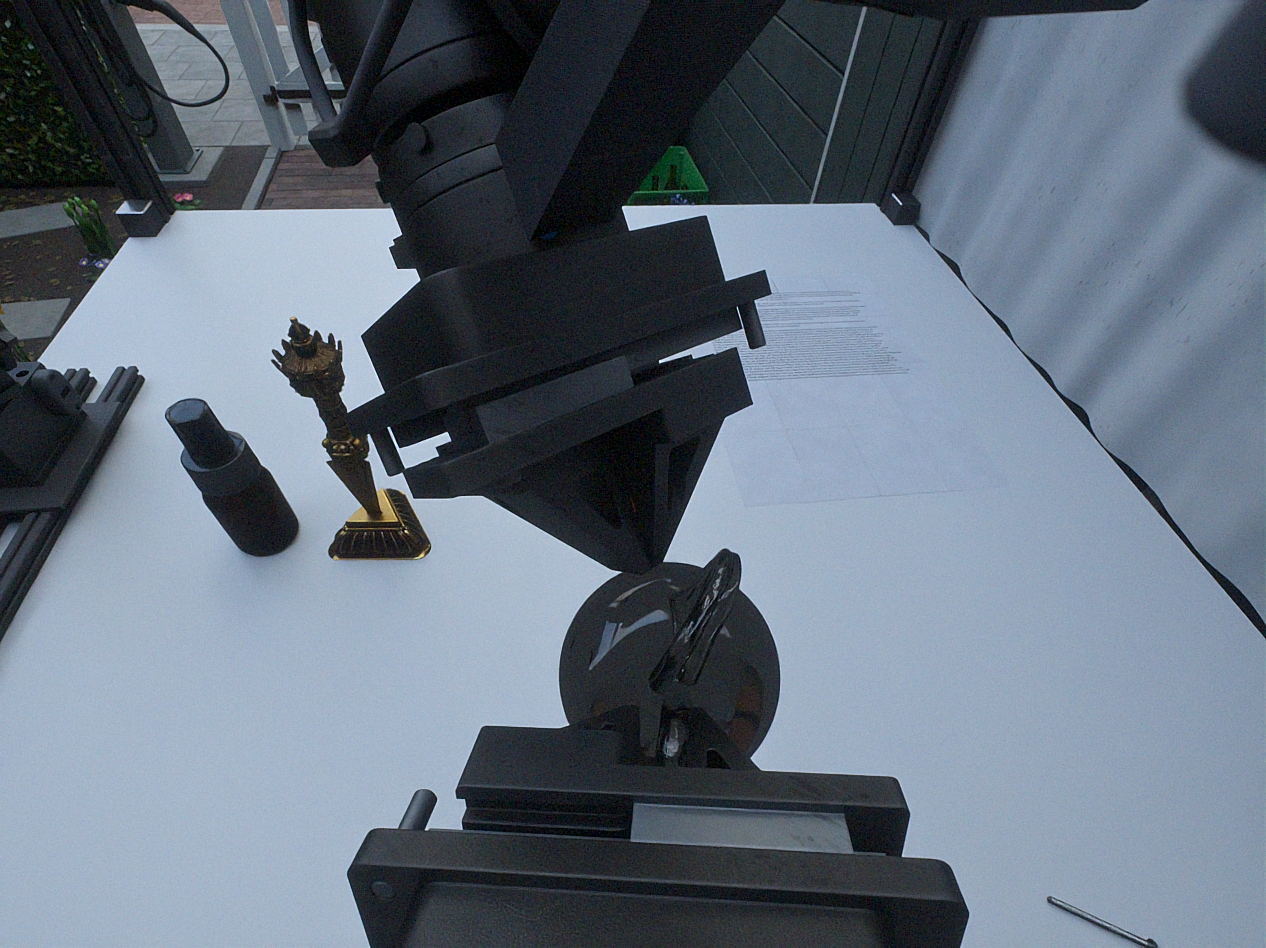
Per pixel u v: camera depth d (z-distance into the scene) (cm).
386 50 11.9
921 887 10.2
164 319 76.7
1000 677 52.2
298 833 42.0
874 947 9.7
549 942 9.9
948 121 95.5
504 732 13.5
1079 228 73.1
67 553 54.9
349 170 283.5
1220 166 57.5
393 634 51.7
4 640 49.5
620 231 15.5
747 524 61.2
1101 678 52.6
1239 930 41.4
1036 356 80.7
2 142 241.8
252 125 309.1
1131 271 67.3
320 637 51.1
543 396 13.4
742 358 78.0
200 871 40.4
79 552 55.0
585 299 14.2
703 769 12.5
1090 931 40.9
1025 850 43.8
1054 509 64.7
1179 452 64.0
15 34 220.6
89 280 211.0
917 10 5.3
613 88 9.9
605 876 10.5
